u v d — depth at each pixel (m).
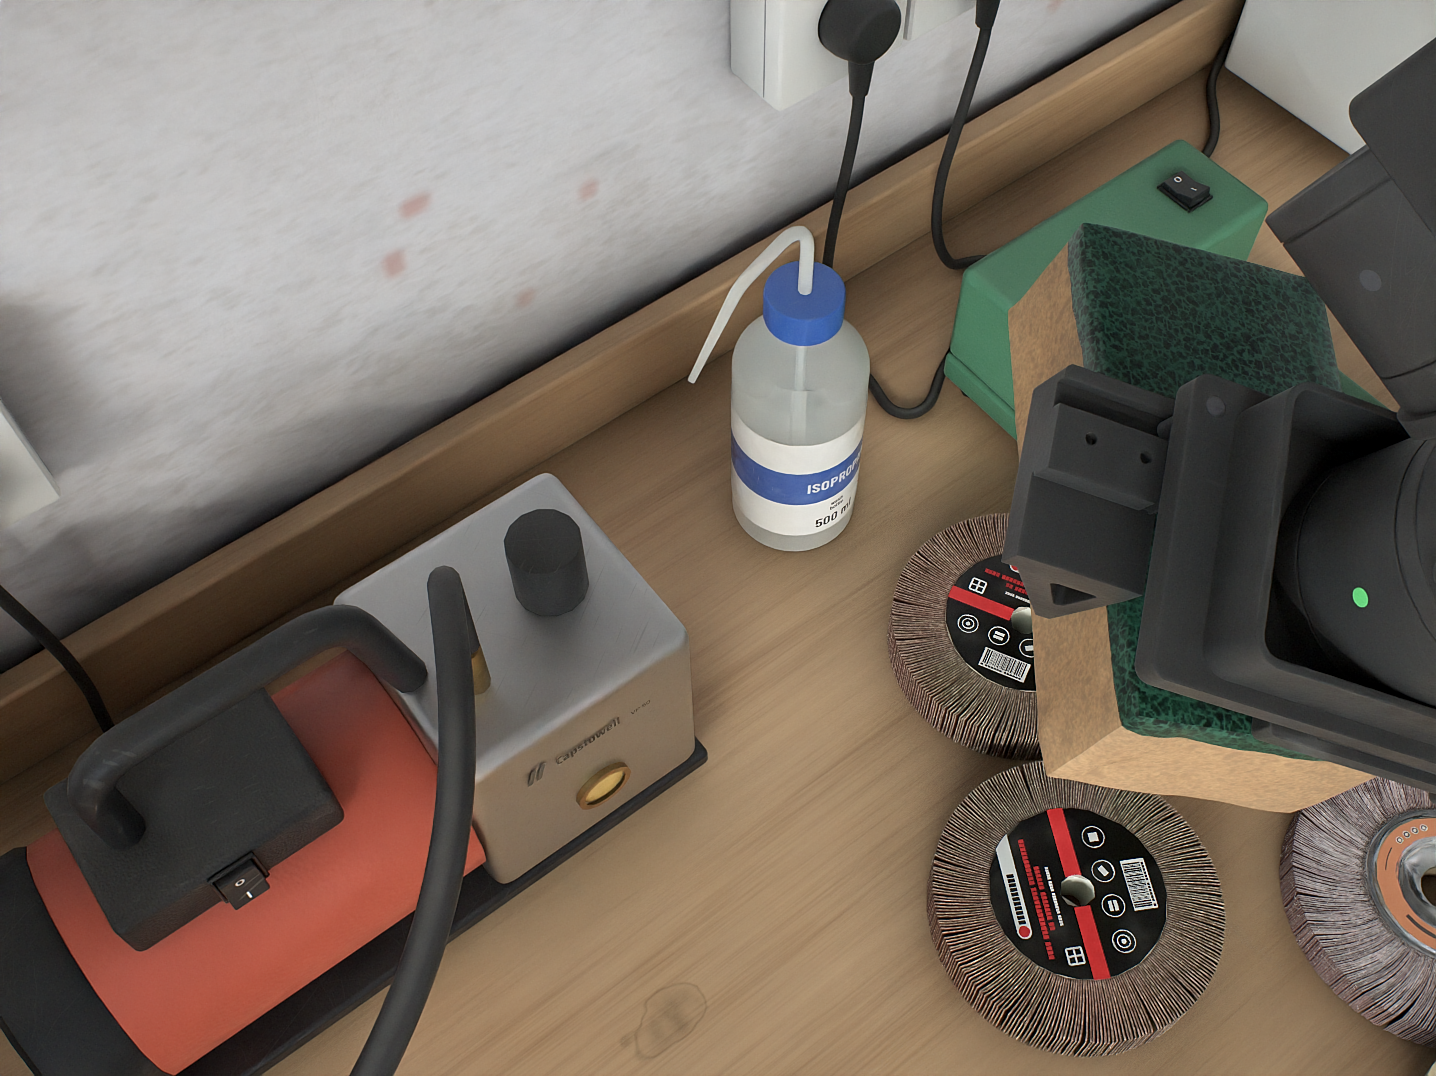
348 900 0.589
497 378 0.809
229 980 0.573
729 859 0.710
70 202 0.567
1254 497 0.304
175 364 0.656
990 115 0.904
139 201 0.586
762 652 0.771
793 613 0.783
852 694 0.757
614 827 0.719
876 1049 0.660
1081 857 0.679
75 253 0.584
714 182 0.809
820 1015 0.669
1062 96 0.918
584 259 0.785
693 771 0.735
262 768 0.560
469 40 0.634
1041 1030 0.637
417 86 0.633
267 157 0.610
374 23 0.597
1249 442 0.312
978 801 0.695
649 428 0.852
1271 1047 0.658
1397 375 0.251
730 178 0.815
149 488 0.700
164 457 0.692
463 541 0.633
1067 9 0.910
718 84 0.755
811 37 0.708
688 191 0.800
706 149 0.785
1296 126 0.981
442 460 0.778
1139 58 0.946
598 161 0.738
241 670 0.519
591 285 0.804
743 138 0.798
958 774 0.732
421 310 0.733
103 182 0.570
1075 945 0.657
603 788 0.660
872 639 0.774
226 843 0.544
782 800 0.726
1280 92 0.962
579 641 0.605
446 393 0.790
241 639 0.776
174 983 0.561
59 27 0.516
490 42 0.642
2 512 0.596
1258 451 0.308
